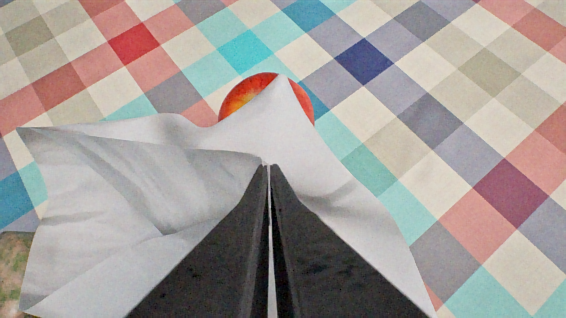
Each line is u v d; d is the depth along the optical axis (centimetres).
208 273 5.1
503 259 19.0
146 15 28.1
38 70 26.1
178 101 24.3
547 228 19.6
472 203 20.4
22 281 16.5
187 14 28.0
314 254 5.6
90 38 27.3
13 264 16.8
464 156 21.7
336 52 25.7
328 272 5.1
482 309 18.0
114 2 28.9
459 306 18.1
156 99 24.5
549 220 19.8
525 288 18.3
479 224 19.8
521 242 19.3
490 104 23.3
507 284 18.4
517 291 18.3
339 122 23.1
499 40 25.6
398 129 22.7
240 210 7.2
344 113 23.4
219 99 24.3
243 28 27.1
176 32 27.2
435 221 20.0
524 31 25.9
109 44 26.9
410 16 27.0
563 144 21.8
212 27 27.3
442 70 24.6
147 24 27.7
